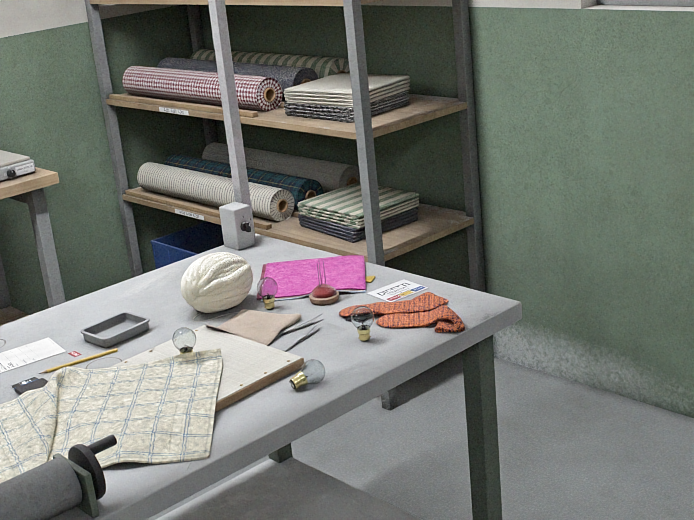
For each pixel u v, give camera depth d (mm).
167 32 4693
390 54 3915
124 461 1726
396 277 2444
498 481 2382
